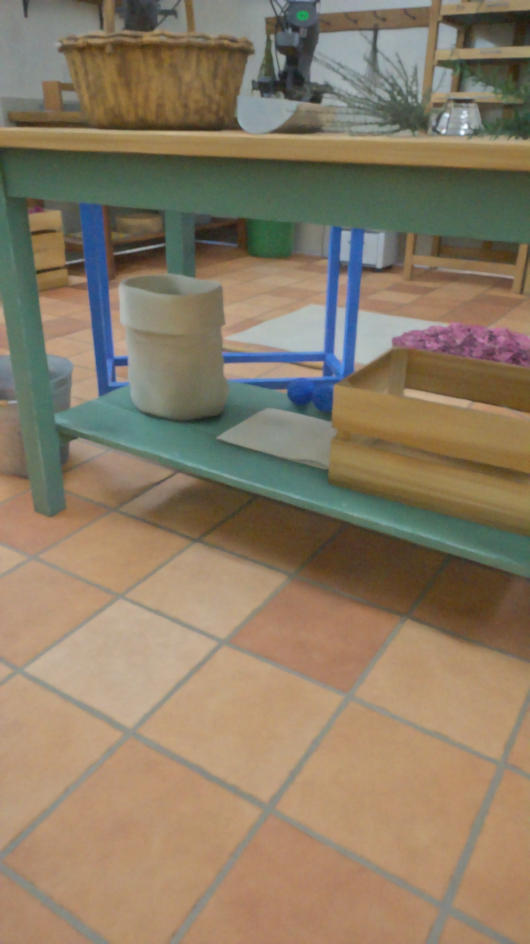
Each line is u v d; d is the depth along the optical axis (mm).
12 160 1285
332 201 989
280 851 897
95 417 1622
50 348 2867
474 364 1404
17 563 1472
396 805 961
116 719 1091
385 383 1470
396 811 953
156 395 1583
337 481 1332
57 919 816
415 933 809
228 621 1311
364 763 1024
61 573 1441
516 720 1105
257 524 1631
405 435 1218
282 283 4121
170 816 940
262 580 1430
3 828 920
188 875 866
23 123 3965
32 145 1203
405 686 1166
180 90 1233
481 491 1187
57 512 1656
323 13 4394
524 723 1097
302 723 1090
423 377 1469
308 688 1158
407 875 872
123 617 1316
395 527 1201
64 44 1257
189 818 937
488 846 908
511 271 3916
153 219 4496
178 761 1023
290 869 876
